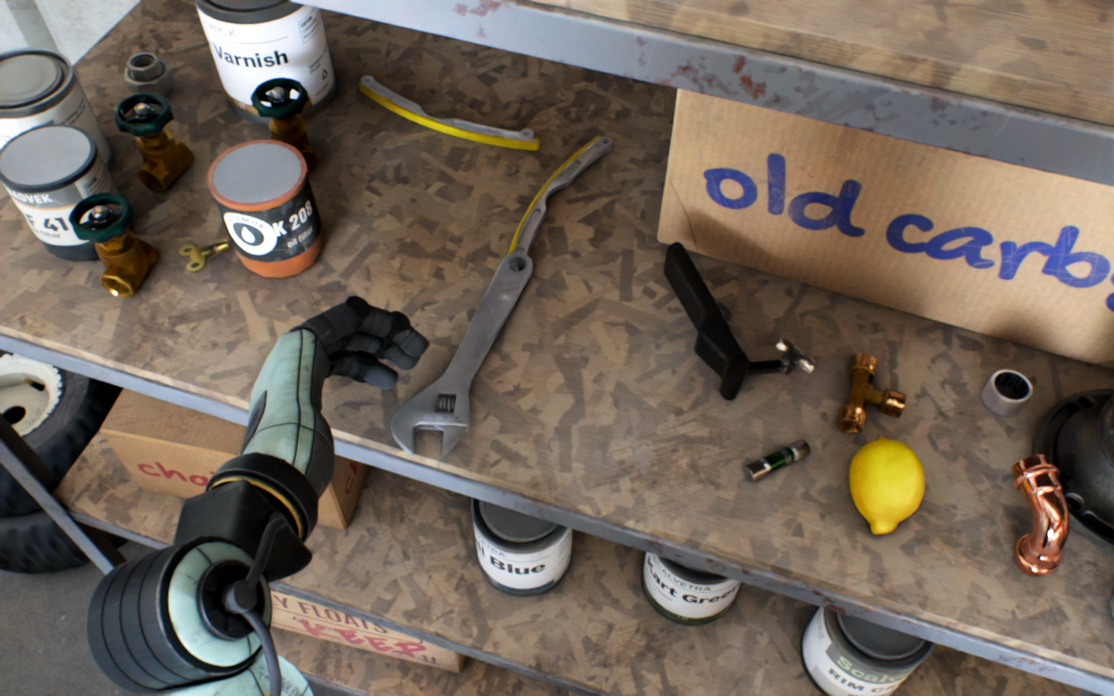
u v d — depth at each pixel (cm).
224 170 76.7
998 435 74.6
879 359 78.8
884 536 69.4
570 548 107.3
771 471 71.6
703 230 82.4
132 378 77.8
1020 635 65.2
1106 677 64.9
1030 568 66.7
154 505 114.0
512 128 94.6
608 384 76.8
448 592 108.3
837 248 78.3
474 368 76.0
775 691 102.5
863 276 79.8
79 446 145.5
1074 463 71.6
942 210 71.6
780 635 106.1
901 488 66.6
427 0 38.8
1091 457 71.2
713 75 37.2
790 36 35.3
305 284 82.3
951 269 75.7
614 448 73.3
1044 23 35.5
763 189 76.3
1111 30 35.3
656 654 104.6
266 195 75.2
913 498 66.9
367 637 136.3
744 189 77.1
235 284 82.2
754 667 104.0
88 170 77.2
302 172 76.8
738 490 71.4
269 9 84.6
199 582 46.5
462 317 80.5
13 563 153.5
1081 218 68.1
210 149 92.0
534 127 94.8
